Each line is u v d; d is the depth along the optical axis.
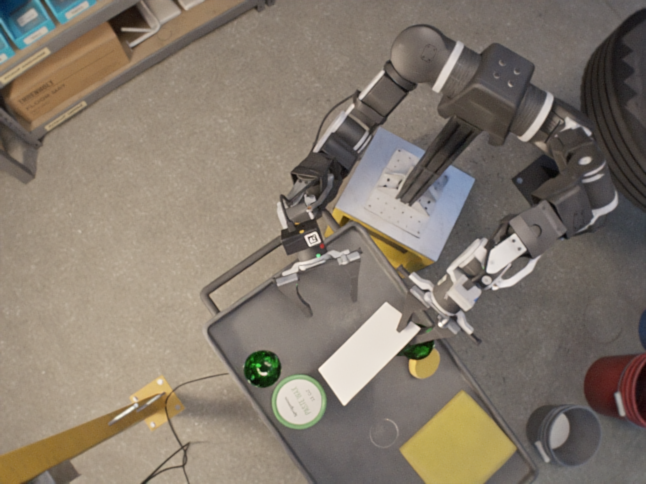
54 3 1.585
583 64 2.276
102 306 1.898
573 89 2.240
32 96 1.782
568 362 1.969
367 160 1.588
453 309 0.733
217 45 2.159
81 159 2.013
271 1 2.220
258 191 2.033
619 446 1.905
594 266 2.063
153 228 1.974
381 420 1.084
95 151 2.024
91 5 1.589
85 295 1.902
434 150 1.148
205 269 1.955
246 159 2.058
